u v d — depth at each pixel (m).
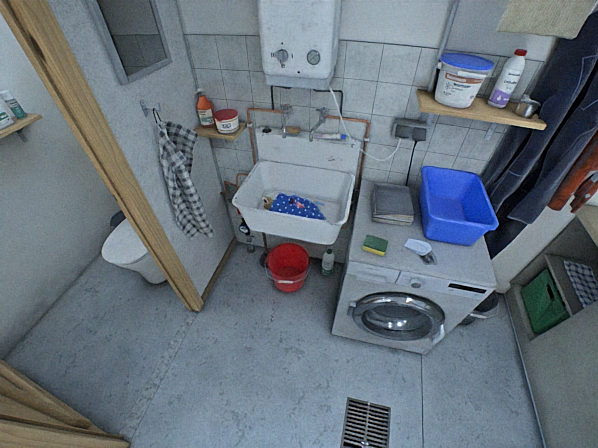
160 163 1.204
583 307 1.248
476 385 1.465
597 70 0.848
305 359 1.591
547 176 1.044
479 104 0.994
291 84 1.012
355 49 1.053
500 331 1.686
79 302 1.830
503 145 1.115
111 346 1.621
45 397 1.159
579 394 1.073
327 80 0.999
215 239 1.881
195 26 1.139
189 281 1.610
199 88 1.282
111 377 1.493
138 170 1.082
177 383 1.484
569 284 1.350
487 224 1.045
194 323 1.744
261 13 0.853
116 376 1.498
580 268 1.398
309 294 1.903
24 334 1.647
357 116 1.253
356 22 0.991
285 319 1.772
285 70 0.968
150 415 1.366
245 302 1.857
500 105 0.965
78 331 1.681
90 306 1.811
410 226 1.202
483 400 1.410
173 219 1.375
